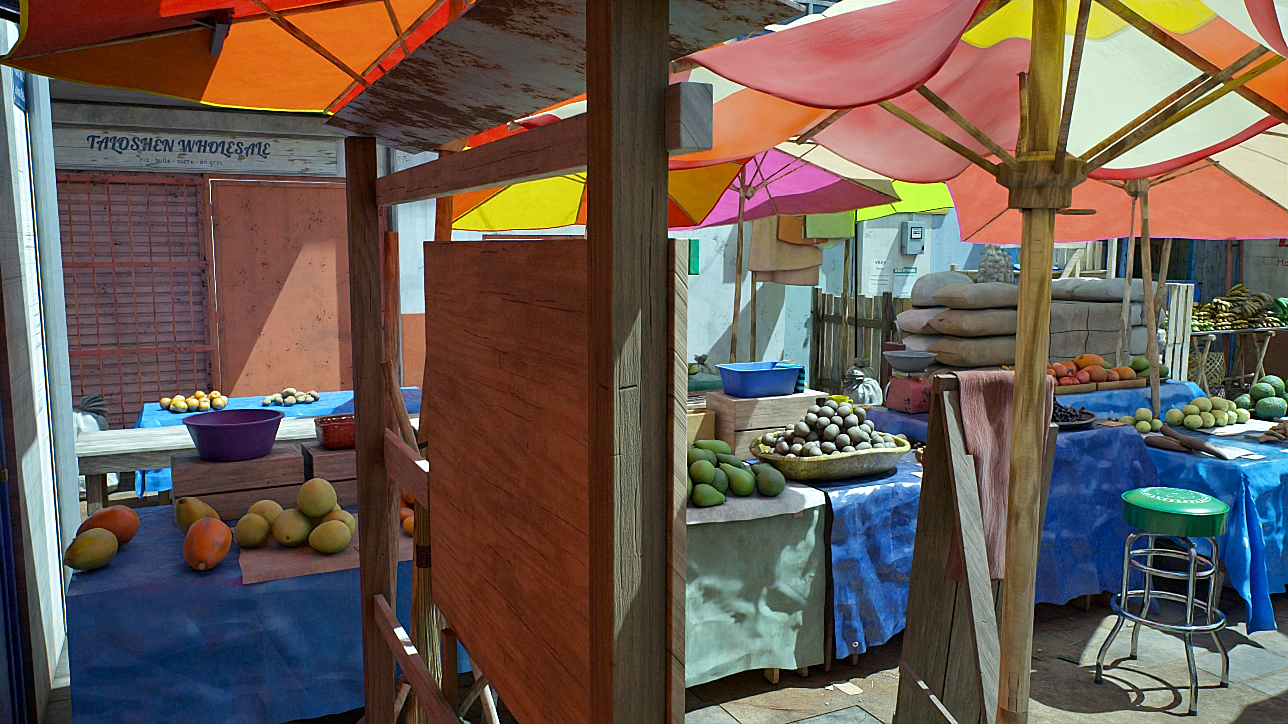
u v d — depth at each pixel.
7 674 3.211
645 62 0.874
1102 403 5.218
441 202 2.762
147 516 3.371
